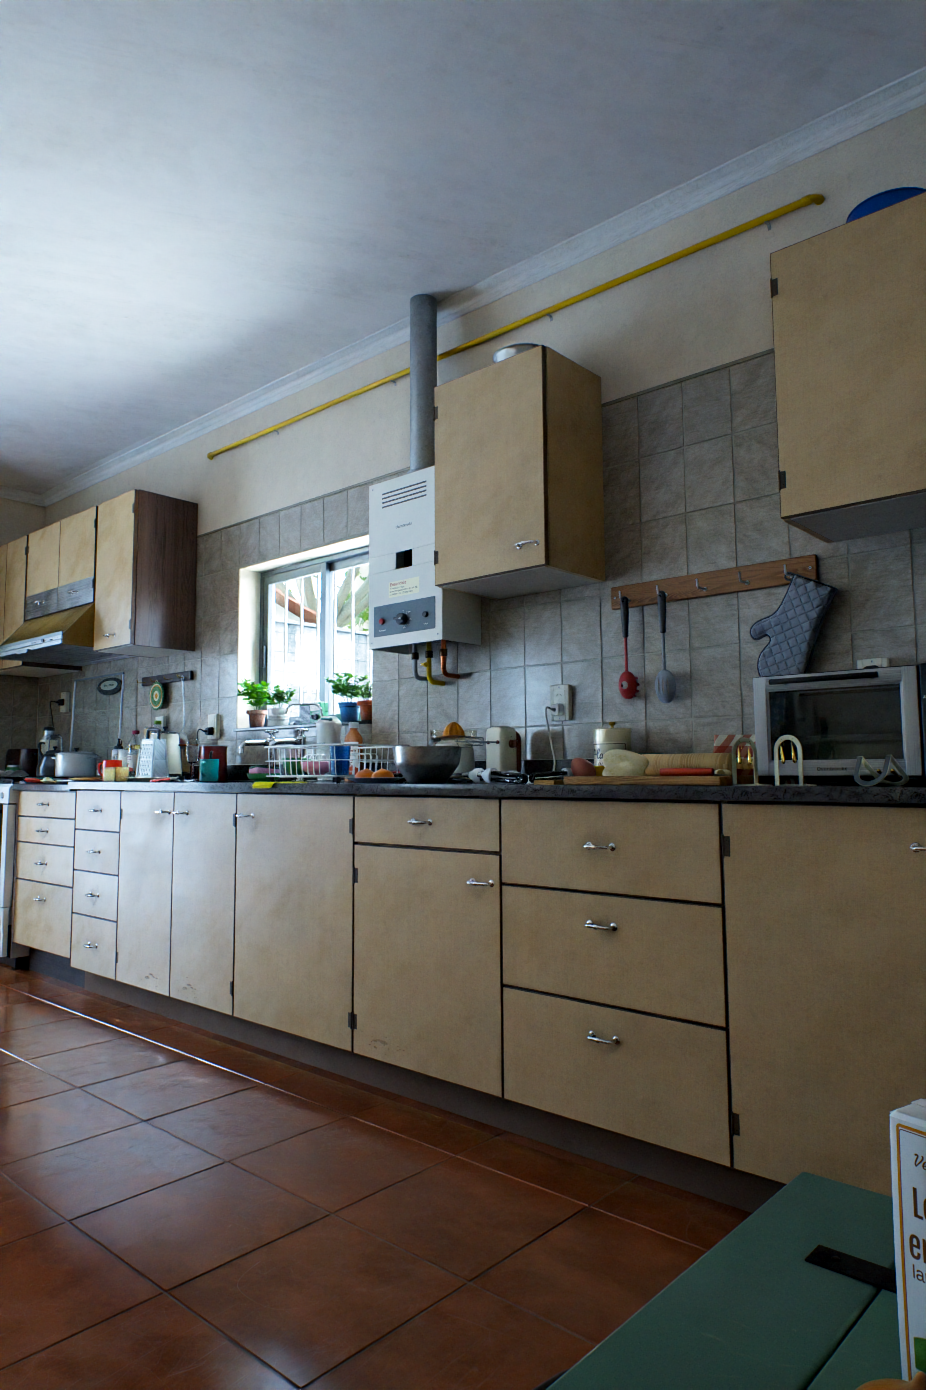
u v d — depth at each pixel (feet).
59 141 8.076
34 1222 6.046
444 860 7.934
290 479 12.928
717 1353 2.093
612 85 7.452
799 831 5.867
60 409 13.997
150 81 7.383
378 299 10.798
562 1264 5.494
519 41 6.999
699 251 8.746
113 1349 4.703
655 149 8.221
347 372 12.228
